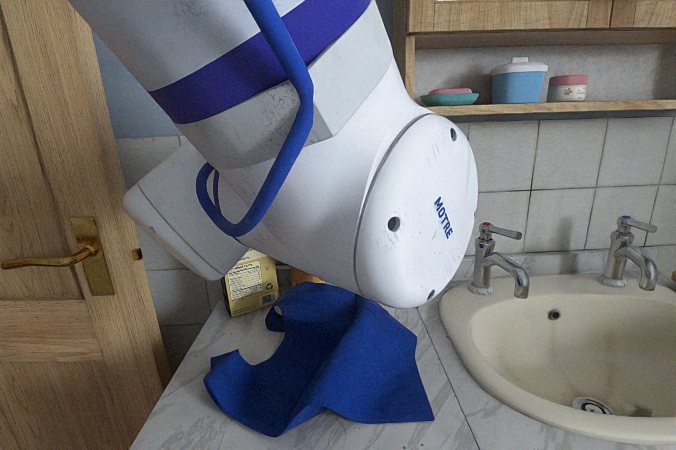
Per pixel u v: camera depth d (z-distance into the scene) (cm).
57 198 56.1
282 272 77.1
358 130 12.7
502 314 67.8
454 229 17.7
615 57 66.2
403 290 15.3
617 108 57.4
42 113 51.8
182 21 9.3
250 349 57.7
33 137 54.3
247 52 10.0
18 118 53.4
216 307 71.3
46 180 56.5
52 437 75.0
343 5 10.8
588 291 68.8
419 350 55.6
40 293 63.4
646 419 39.6
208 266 24.9
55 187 55.5
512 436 39.8
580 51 65.8
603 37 58.4
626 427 38.7
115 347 65.2
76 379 69.6
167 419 44.3
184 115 12.1
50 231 59.4
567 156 72.3
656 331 65.3
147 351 65.3
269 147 12.1
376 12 12.6
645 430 38.2
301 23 10.1
